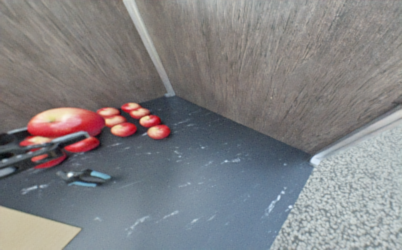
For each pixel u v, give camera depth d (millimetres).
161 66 743
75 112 223
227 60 445
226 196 383
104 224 318
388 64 236
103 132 589
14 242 284
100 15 493
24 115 530
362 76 269
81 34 492
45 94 531
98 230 309
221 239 304
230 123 685
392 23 204
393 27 206
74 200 359
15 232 297
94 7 472
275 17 285
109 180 409
